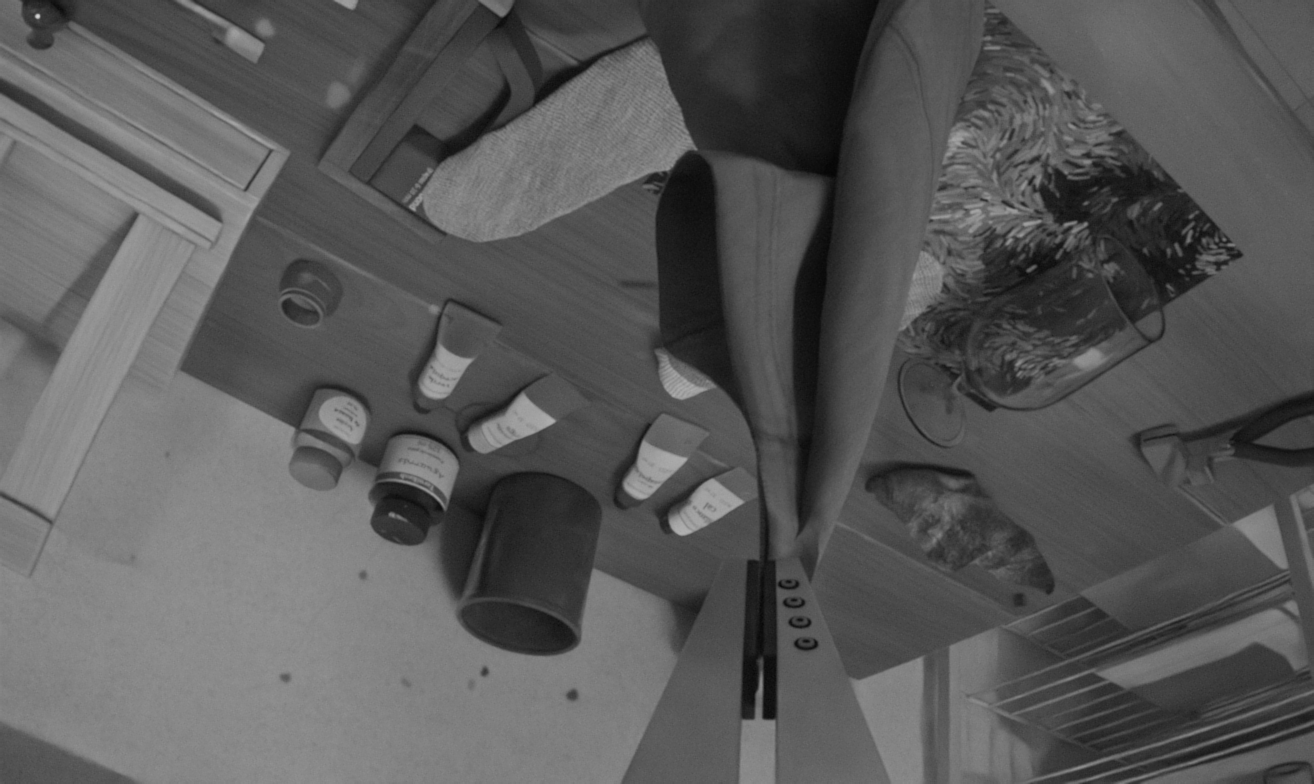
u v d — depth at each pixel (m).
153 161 0.497
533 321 0.647
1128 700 1.360
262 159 0.537
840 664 0.133
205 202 0.519
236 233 0.536
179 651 0.652
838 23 0.273
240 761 0.641
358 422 0.728
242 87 0.518
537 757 0.785
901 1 0.228
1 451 0.632
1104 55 0.433
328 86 0.512
